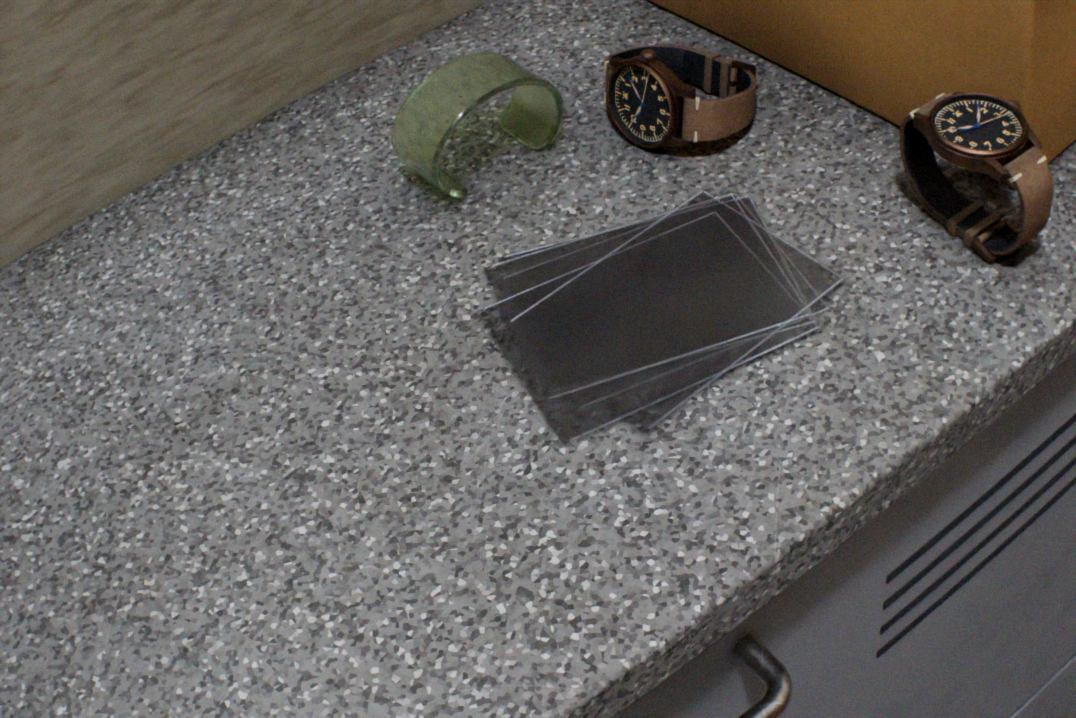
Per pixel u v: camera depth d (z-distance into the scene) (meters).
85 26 0.591
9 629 0.482
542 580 0.467
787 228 0.568
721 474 0.487
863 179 0.583
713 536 0.469
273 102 0.679
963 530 0.595
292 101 0.685
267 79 0.669
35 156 0.612
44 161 0.616
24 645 0.476
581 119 0.637
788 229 0.568
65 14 0.581
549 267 0.572
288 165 0.646
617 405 0.516
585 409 0.517
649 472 0.492
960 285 0.532
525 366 0.536
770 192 0.585
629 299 0.553
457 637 0.456
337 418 0.531
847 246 0.556
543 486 0.495
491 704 0.437
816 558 0.479
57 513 0.518
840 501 0.471
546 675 0.442
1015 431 0.572
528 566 0.472
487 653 0.451
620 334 0.540
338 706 0.444
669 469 0.492
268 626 0.469
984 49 0.530
